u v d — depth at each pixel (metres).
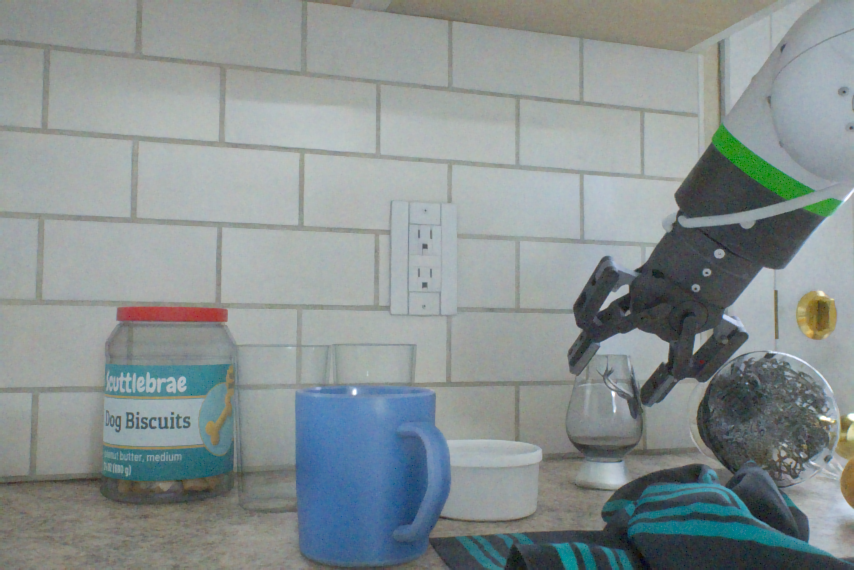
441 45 0.839
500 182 0.852
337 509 0.447
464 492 0.564
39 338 0.709
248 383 0.762
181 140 0.756
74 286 0.720
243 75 0.775
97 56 0.735
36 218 0.714
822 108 0.416
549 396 0.857
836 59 0.413
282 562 0.462
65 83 0.726
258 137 0.776
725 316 0.671
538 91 0.871
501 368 0.842
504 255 0.849
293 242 0.782
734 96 0.940
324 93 0.798
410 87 0.827
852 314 1.001
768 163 0.556
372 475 0.445
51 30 0.724
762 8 0.808
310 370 0.780
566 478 0.738
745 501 0.418
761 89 0.564
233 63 0.773
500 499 0.563
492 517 0.562
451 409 0.822
